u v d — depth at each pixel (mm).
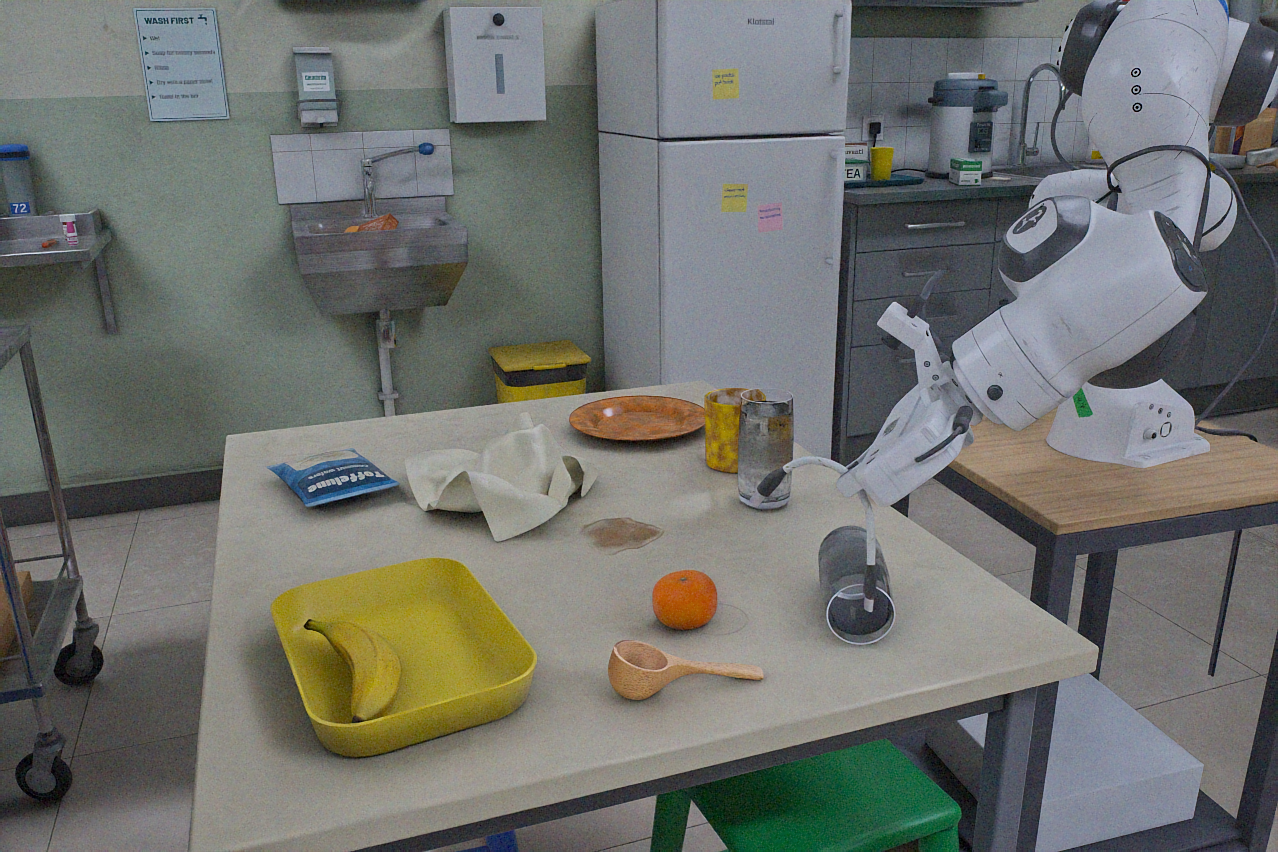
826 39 2787
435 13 3026
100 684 2244
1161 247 720
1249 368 3772
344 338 3223
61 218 2675
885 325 823
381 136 3075
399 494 1315
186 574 2747
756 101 2774
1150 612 2475
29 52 2717
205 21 2830
